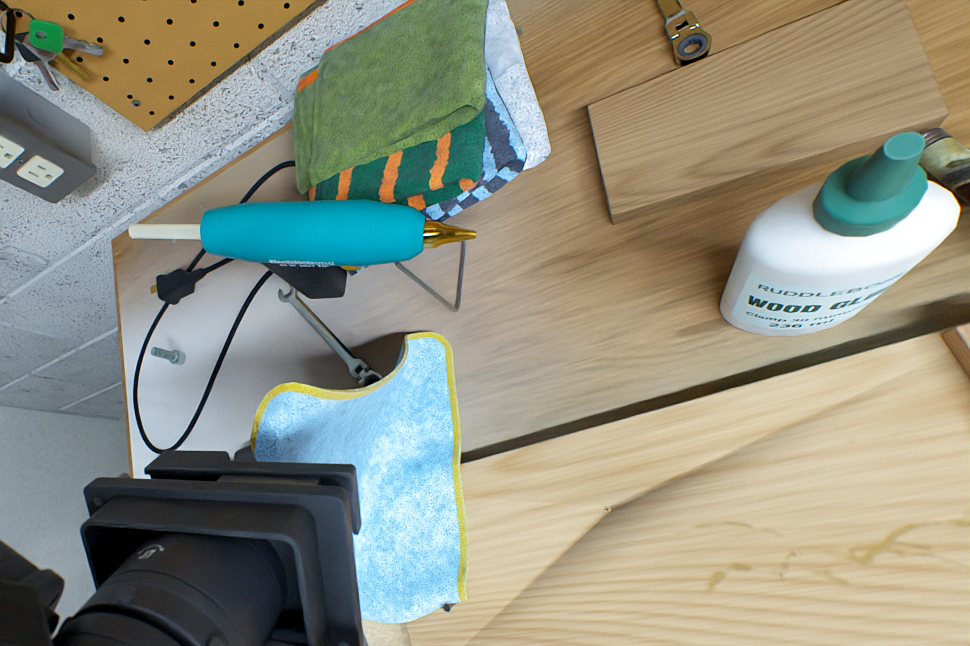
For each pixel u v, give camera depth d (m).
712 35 0.350
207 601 0.157
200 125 0.547
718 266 0.330
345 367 0.467
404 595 0.377
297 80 0.514
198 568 0.165
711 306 0.328
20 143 0.462
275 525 0.172
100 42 0.420
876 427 0.268
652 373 0.340
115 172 0.591
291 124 0.545
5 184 0.582
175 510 0.190
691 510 0.304
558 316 0.376
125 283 0.659
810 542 0.275
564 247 0.381
